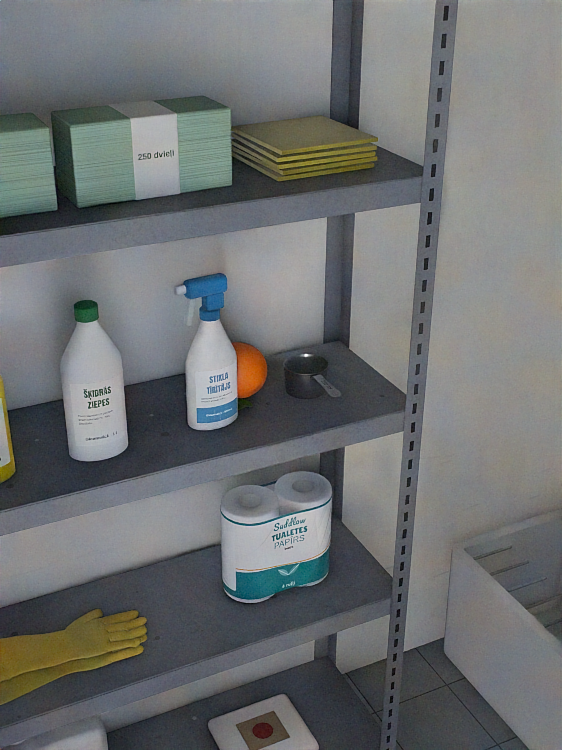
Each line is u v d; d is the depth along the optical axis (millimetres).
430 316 1620
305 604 1857
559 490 2467
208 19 1568
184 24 1555
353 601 1866
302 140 1489
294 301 1870
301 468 2056
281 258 1817
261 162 1506
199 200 1385
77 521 1863
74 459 1544
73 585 1922
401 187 1489
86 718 1835
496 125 1906
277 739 2049
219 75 1616
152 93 1579
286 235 1801
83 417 1497
